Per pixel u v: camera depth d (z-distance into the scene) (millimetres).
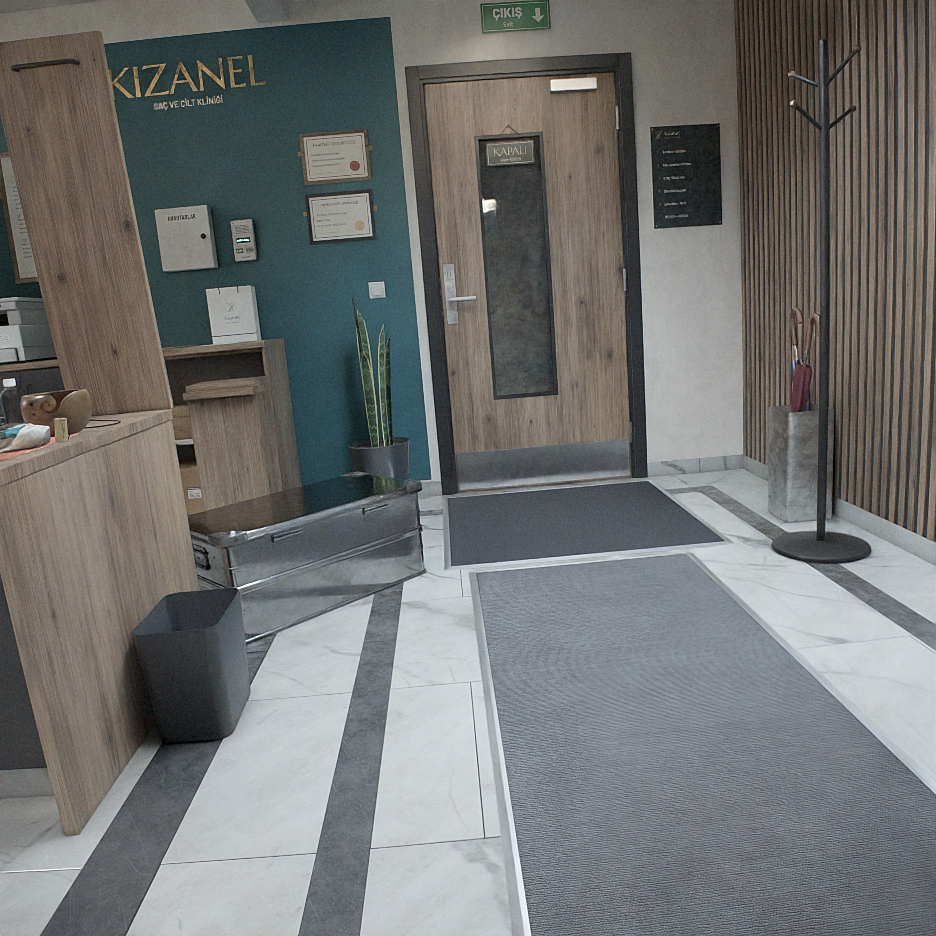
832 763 1435
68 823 1393
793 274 3215
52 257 1959
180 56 3463
